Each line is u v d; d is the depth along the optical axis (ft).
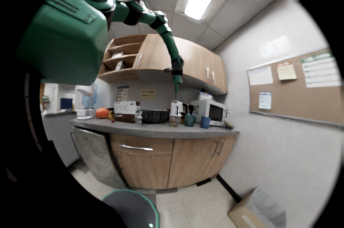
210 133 1.304
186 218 0.622
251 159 1.013
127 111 1.260
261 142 0.796
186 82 2.509
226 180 1.721
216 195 1.323
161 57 1.551
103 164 0.933
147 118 1.504
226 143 1.769
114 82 2.146
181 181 1.710
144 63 1.502
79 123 0.591
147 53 1.402
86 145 0.728
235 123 2.109
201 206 1.010
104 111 1.267
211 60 1.865
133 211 0.481
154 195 1.568
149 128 1.132
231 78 1.983
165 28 0.354
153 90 2.716
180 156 1.420
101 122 0.964
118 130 0.919
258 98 0.900
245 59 0.817
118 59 1.285
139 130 1.000
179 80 1.084
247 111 1.479
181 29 1.288
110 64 1.365
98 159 0.877
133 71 1.610
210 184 2.054
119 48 1.080
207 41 1.768
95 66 0.166
